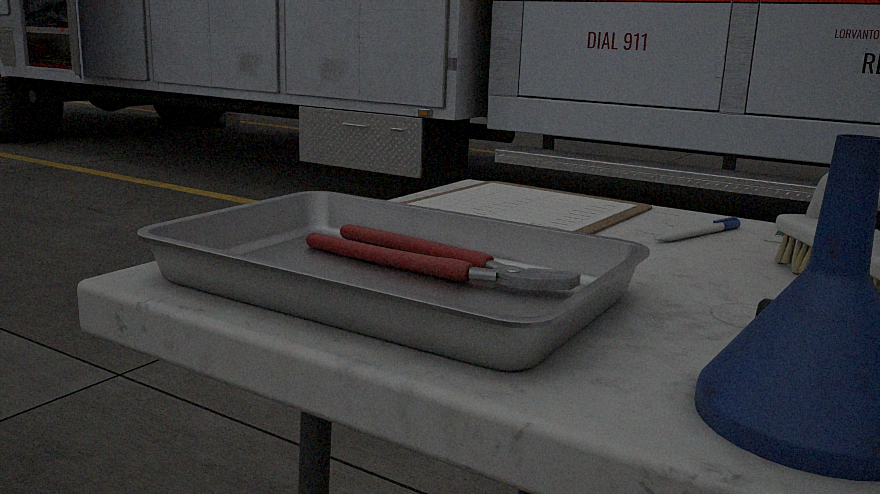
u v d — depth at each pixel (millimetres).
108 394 2050
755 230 845
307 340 502
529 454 412
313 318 529
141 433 1861
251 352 512
